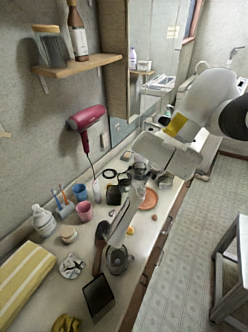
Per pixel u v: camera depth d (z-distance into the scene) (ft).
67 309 2.016
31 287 2.063
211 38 6.354
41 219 2.379
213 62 6.635
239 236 3.295
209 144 6.287
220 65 6.586
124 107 3.120
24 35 1.883
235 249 5.009
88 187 3.368
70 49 2.336
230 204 6.133
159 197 3.135
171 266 4.657
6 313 1.925
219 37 6.251
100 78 2.948
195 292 4.279
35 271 2.154
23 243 2.578
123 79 2.837
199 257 4.828
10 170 2.152
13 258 2.283
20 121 2.062
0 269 2.209
